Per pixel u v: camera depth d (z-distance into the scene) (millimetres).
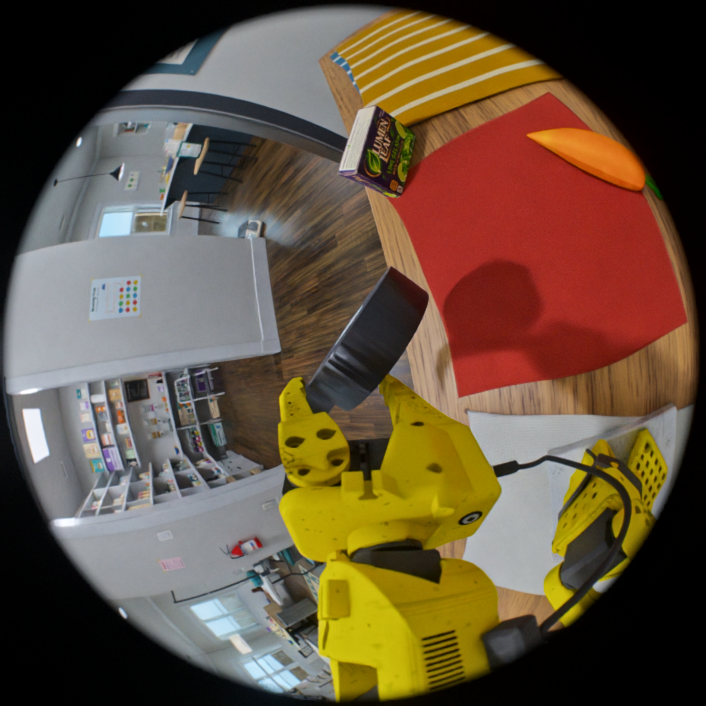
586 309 143
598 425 138
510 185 168
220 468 2870
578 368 153
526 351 187
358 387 120
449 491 57
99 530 794
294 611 2641
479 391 223
